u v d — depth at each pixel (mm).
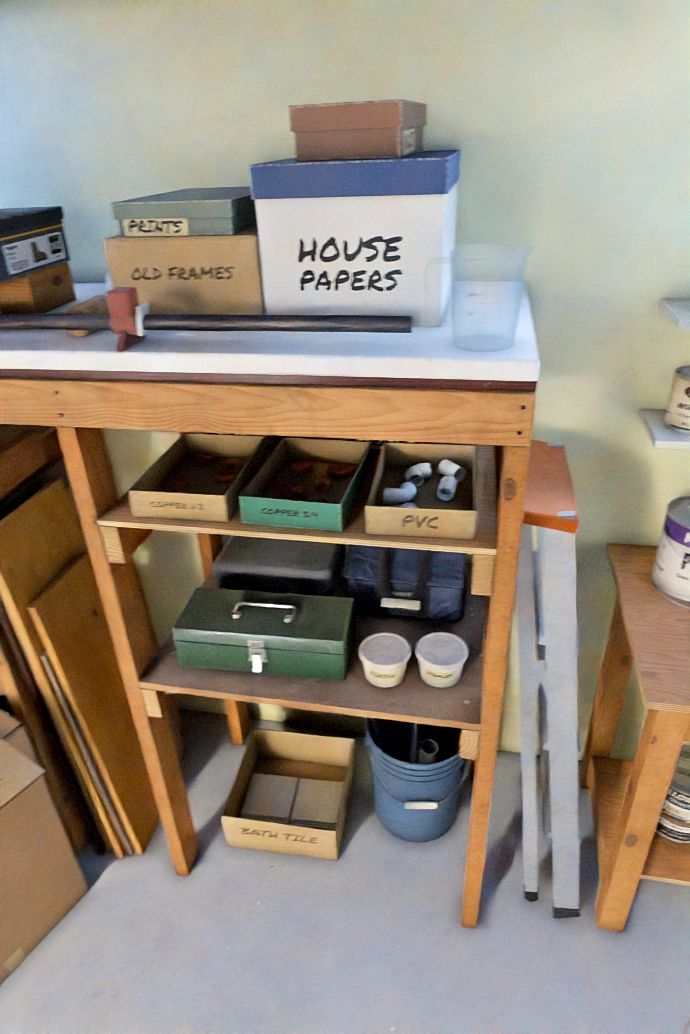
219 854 1997
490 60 1343
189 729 2428
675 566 1562
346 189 1118
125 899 1887
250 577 1789
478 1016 1599
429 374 1060
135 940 1787
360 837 2027
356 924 1802
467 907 1736
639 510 1755
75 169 1617
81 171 1616
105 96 1522
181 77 1471
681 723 1369
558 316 1559
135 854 2007
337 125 1100
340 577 1894
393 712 1448
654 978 1651
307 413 1133
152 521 1331
